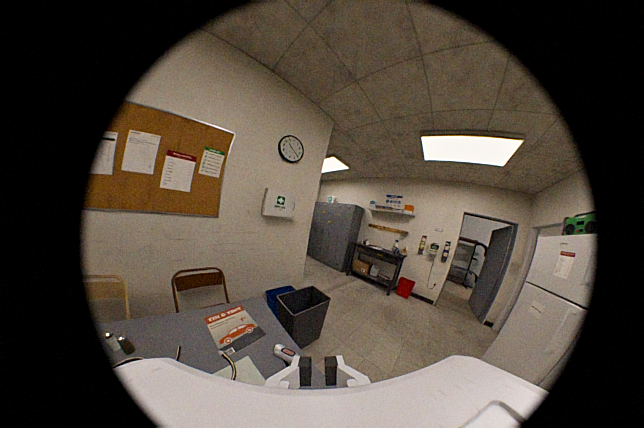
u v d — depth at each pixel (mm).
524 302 559
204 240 789
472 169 1423
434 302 2284
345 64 595
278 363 361
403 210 2709
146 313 434
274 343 443
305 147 1254
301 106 1020
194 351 260
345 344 1212
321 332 1329
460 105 634
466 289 3449
